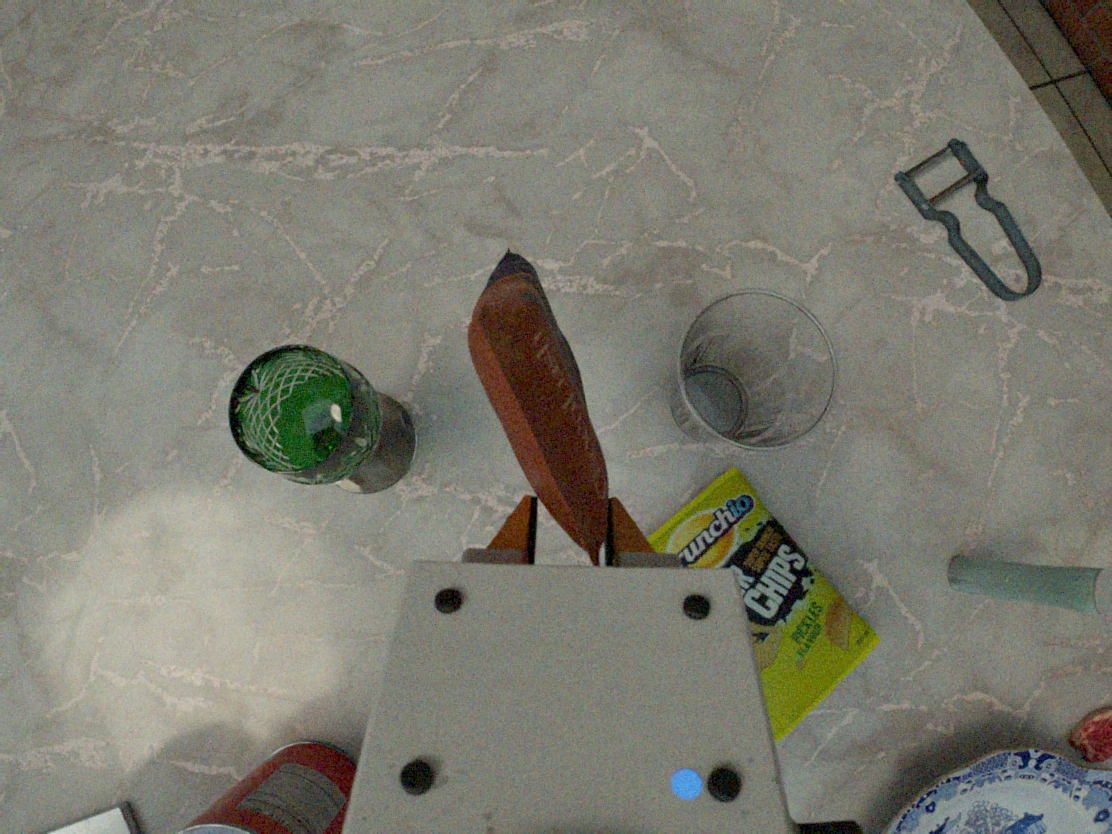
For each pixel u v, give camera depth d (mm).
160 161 508
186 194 502
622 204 504
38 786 417
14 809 413
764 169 511
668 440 471
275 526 456
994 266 500
